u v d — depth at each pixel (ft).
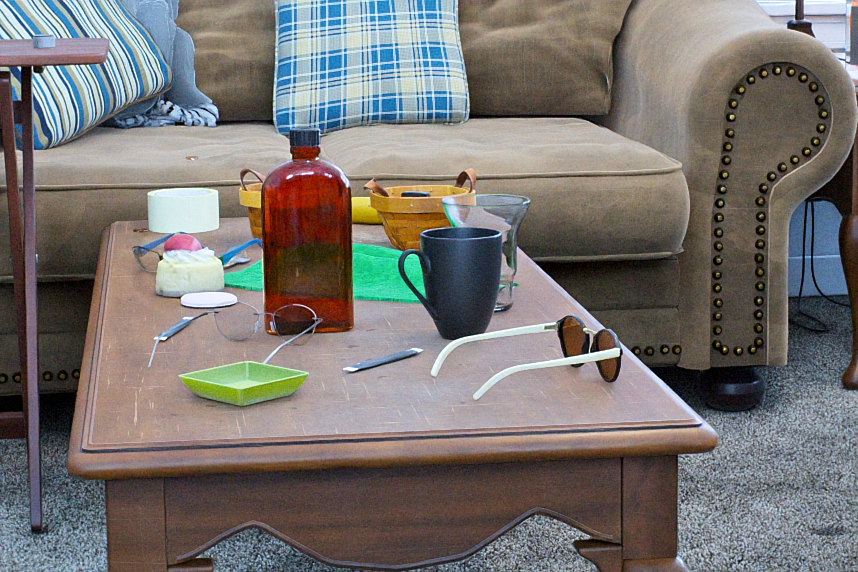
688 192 11.181
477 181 10.963
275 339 7.429
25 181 9.985
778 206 11.478
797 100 11.443
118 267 8.960
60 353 11.134
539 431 6.138
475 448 6.083
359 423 6.210
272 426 6.188
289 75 12.410
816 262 15.155
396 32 12.455
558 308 7.927
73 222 10.622
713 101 11.343
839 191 12.359
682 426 6.186
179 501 6.132
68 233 10.626
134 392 6.645
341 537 6.207
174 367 6.999
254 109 12.878
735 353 11.608
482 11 12.971
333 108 12.411
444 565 9.151
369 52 12.427
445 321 7.344
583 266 11.468
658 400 6.447
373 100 12.450
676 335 11.599
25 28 11.718
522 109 12.895
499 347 7.246
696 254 11.462
